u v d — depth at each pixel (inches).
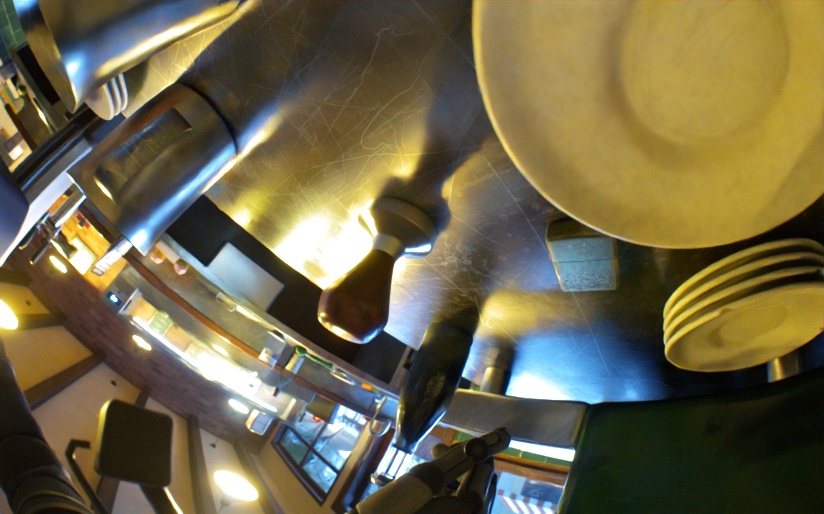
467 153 5.83
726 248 4.13
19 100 64.94
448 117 5.45
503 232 6.94
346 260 11.88
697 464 3.58
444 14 4.15
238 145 9.33
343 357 69.94
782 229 3.03
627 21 2.35
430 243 7.66
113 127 22.03
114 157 5.14
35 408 37.14
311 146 7.73
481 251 7.81
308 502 86.36
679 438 4.75
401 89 5.45
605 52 2.64
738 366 3.88
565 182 3.77
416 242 7.61
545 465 51.36
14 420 4.24
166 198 7.27
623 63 2.67
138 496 40.18
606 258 5.35
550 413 9.51
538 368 12.66
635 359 8.65
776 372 3.70
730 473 2.44
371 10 4.56
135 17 3.27
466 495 4.26
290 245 13.50
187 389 134.53
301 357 56.25
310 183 9.00
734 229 2.69
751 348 3.57
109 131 21.72
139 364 124.46
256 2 5.24
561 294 7.68
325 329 70.45
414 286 11.00
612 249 5.12
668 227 3.37
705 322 3.65
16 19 44.83
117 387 99.15
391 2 4.34
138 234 6.59
